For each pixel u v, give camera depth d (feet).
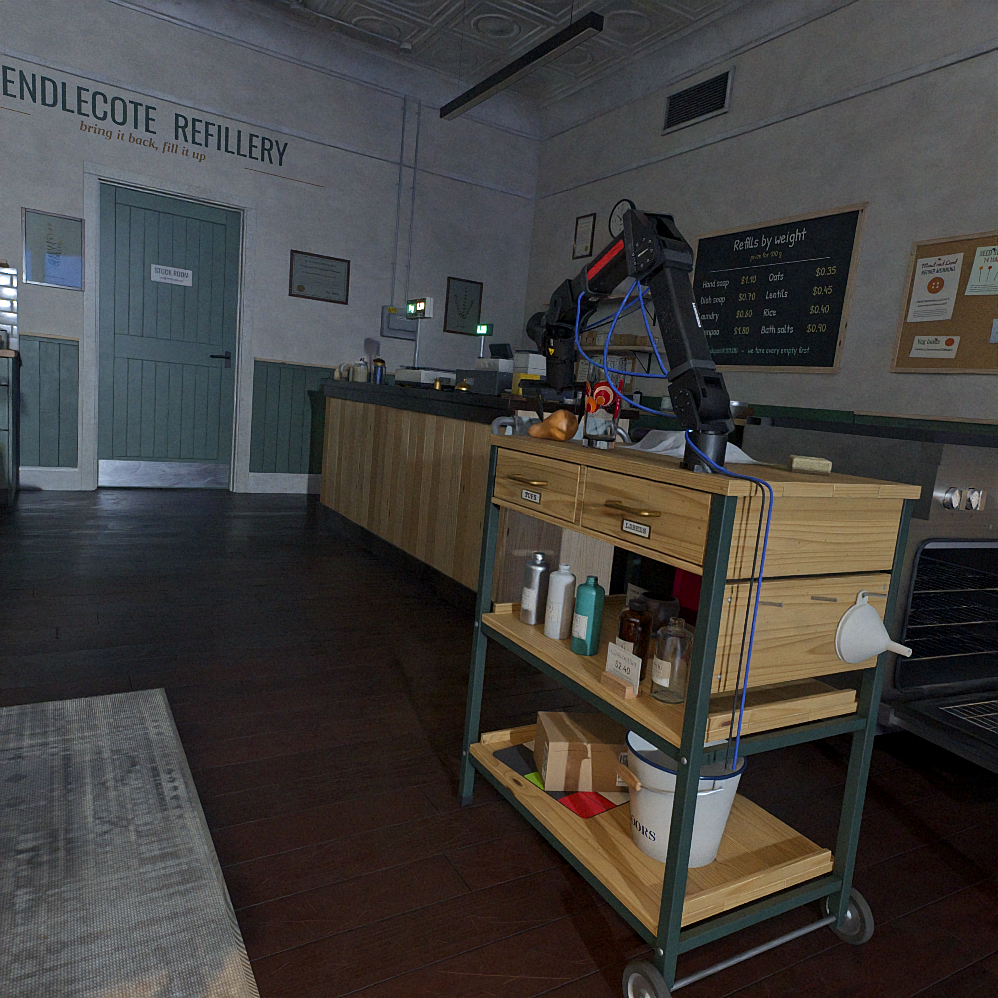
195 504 16.544
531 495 4.849
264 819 5.240
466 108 14.175
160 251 17.295
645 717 3.908
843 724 4.243
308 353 19.004
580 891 4.793
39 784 5.412
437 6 15.753
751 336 14.760
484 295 21.243
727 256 15.318
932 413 11.794
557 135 20.646
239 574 11.294
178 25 16.490
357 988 3.890
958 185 11.545
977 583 7.512
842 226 13.123
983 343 11.151
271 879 4.637
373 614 9.969
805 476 4.090
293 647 8.507
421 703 7.335
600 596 4.683
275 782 5.707
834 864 4.531
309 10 16.362
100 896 4.367
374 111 18.864
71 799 5.262
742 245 14.992
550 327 4.809
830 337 13.276
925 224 11.949
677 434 5.139
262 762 5.977
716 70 15.733
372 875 4.753
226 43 16.997
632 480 4.009
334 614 9.816
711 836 4.302
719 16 14.940
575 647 4.740
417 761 6.210
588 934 4.425
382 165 19.180
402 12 16.148
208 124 17.060
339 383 14.942
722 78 15.579
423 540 11.744
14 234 15.632
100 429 17.249
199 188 17.120
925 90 12.013
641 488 3.946
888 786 6.627
